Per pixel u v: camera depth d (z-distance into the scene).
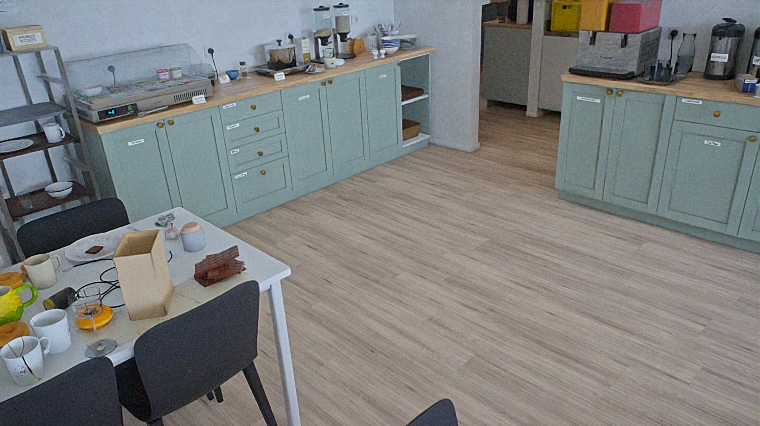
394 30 5.101
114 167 3.287
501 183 4.456
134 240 1.796
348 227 3.906
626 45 3.511
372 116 4.636
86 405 1.505
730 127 3.150
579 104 3.733
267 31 4.353
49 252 2.171
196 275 1.898
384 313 2.987
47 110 3.266
